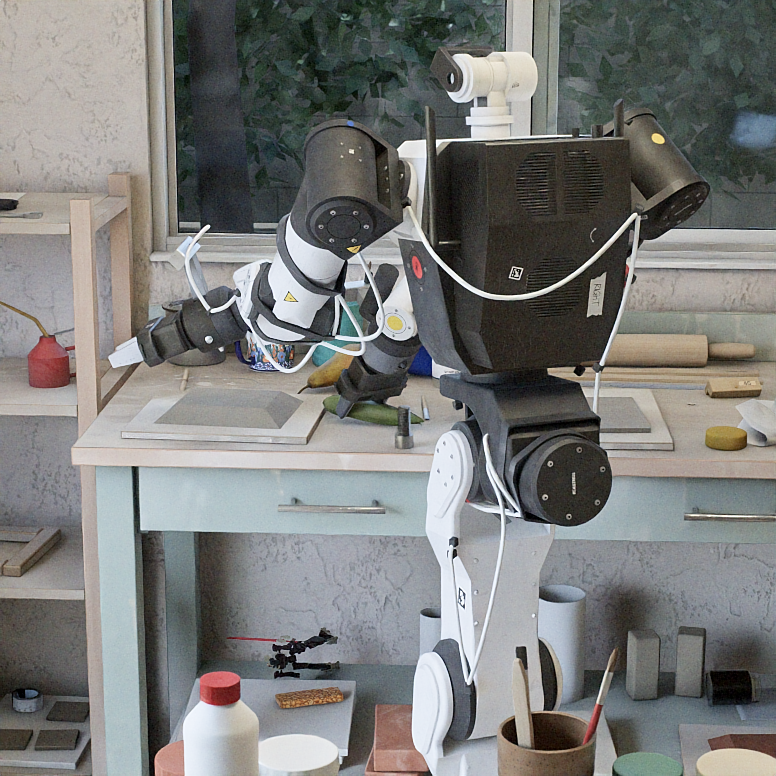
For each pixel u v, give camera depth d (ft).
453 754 8.734
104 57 11.485
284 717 11.040
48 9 11.436
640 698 11.584
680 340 11.334
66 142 11.627
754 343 11.533
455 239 7.889
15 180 11.705
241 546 12.197
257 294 8.397
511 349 7.813
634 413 10.090
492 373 8.151
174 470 9.782
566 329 7.872
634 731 11.164
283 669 11.617
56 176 11.682
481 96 8.189
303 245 8.093
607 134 8.383
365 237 7.822
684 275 11.587
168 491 9.812
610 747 10.646
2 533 11.848
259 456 9.631
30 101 11.579
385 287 9.567
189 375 11.185
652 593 12.100
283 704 11.141
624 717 11.358
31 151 11.654
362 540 12.136
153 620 12.361
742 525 9.663
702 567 12.036
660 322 11.538
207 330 9.441
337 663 11.931
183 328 9.518
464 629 8.578
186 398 10.159
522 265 7.680
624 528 9.706
